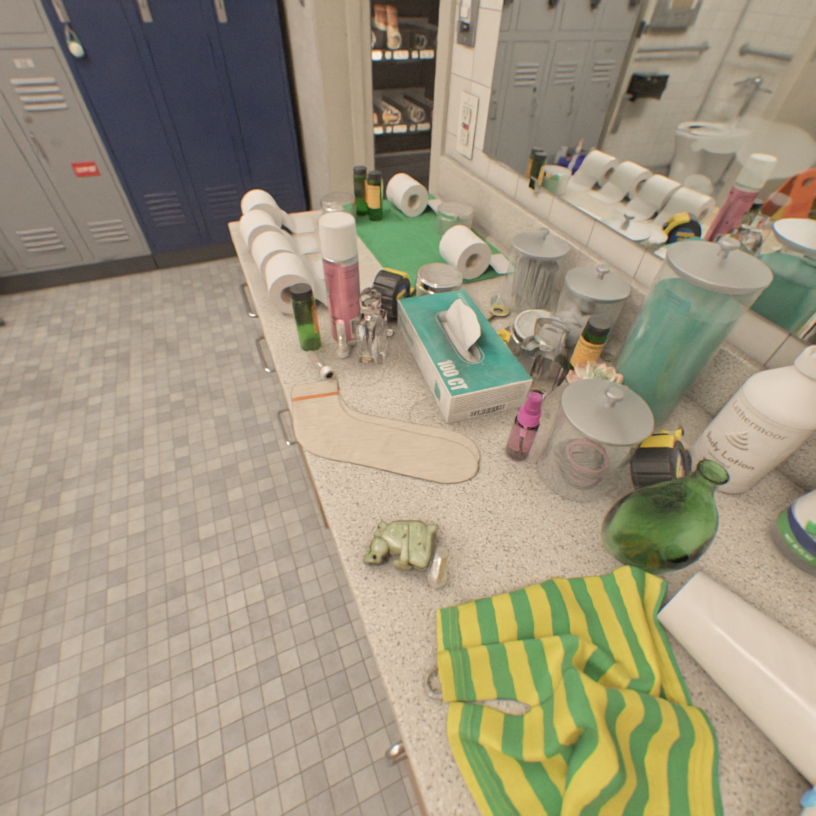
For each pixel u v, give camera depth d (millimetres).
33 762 945
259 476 1493
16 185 1937
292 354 633
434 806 297
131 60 1819
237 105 2072
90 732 985
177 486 1452
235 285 2349
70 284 2299
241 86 2030
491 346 581
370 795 927
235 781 935
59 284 2278
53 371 1825
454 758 315
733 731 333
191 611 1176
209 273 2430
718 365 545
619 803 290
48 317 2091
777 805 303
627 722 309
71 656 1090
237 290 2315
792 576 422
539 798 296
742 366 518
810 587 414
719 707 343
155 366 1869
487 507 465
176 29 1813
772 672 304
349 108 1843
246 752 970
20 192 1959
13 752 955
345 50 1699
